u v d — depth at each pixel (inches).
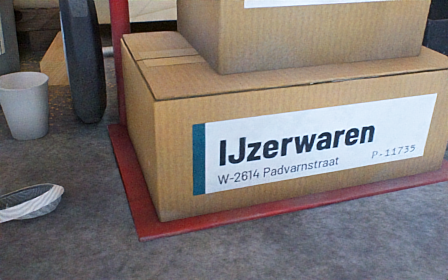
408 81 20.59
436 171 23.68
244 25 18.61
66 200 21.17
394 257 18.28
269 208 20.56
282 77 19.15
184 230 19.16
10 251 18.10
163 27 48.97
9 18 31.39
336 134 20.52
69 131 27.27
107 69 36.96
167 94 17.26
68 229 19.35
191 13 21.88
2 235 18.92
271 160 19.95
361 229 19.78
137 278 16.98
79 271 17.23
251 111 18.58
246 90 18.98
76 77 23.92
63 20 24.01
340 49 20.59
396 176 22.95
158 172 18.40
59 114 29.31
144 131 20.16
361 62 21.11
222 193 19.87
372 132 21.17
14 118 25.35
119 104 26.53
